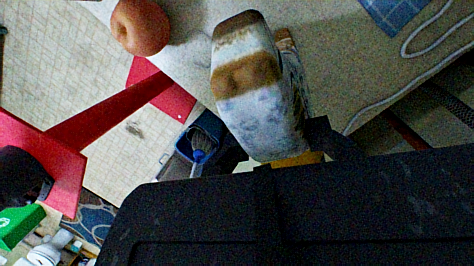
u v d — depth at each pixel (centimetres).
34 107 172.1
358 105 32.9
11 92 168.3
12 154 53.1
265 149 12.1
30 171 54.5
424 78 29.2
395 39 27.5
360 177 8.8
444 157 8.1
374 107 32.6
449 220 6.7
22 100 170.6
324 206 8.5
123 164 188.0
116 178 200.7
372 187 8.3
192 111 145.6
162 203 11.8
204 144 118.9
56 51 140.7
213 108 38.0
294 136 11.3
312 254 7.6
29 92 164.5
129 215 12.0
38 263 253.7
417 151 8.8
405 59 28.5
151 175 188.5
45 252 245.2
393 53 28.4
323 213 8.3
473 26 25.2
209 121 130.8
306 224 8.2
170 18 31.4
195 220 10.2
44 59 145.8
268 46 9.4
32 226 251.3
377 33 27.5
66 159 53.5
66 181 58.8
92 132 74.3
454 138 27.2
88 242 289.0
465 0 24.0
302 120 13.4
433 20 25.3
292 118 10.5
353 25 27.6
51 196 64.8
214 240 9.1
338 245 7.5
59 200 65.1
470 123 23.4
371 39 28.0
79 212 247.3
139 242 10.6
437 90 29.0
